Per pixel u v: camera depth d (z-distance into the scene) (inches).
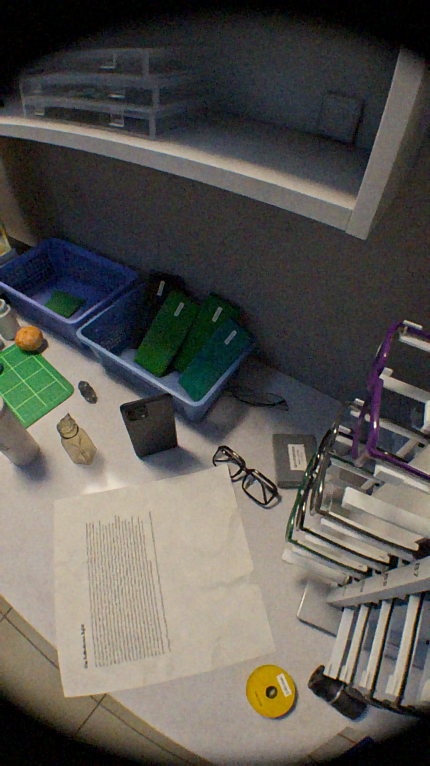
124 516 20.63
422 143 13.29
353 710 14.03
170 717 14.57
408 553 10.99
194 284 27.54
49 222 32.61
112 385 26.65
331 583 18.33
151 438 21.52
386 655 16.78
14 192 32.30
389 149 8.31
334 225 10.69
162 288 27.53
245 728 14.46
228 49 14.24
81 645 16.18
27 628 41.19
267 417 25.85
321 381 27.13
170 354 26.99
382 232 17.05
